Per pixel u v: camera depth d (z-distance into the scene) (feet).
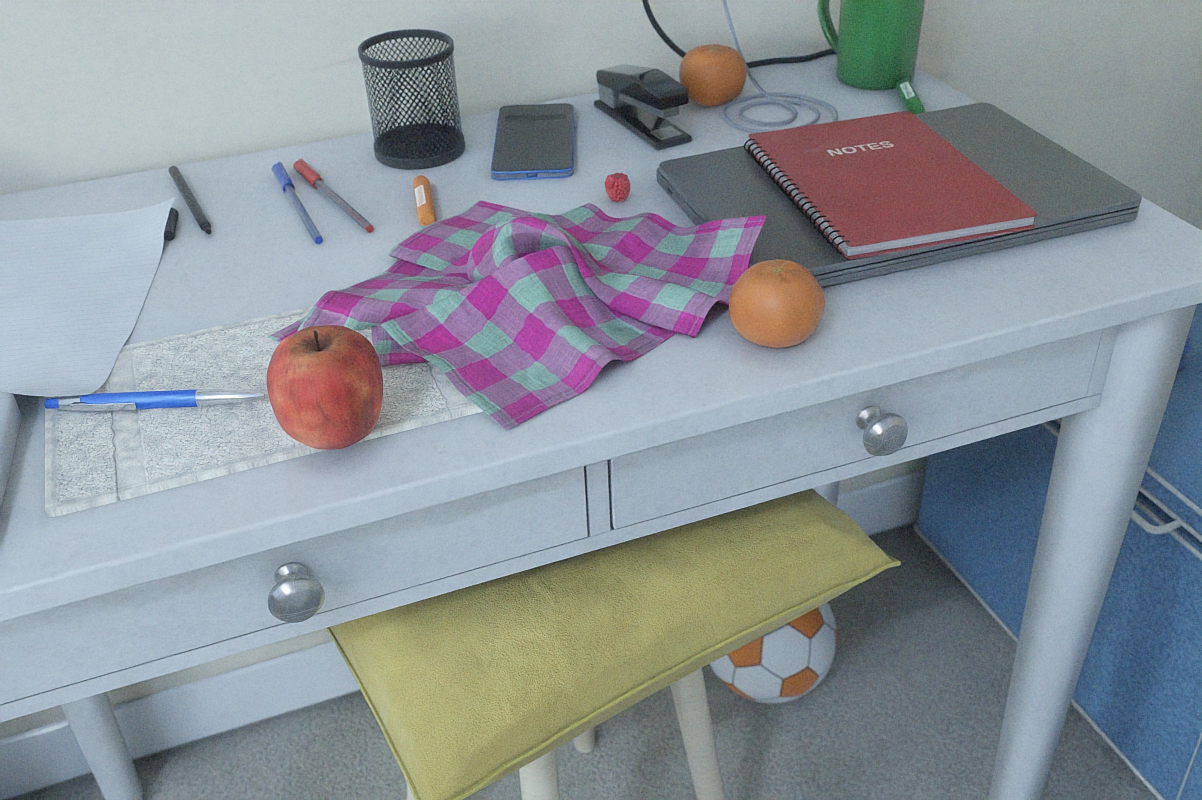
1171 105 4.938
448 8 3.662
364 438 2.435
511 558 2.704
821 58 4.090
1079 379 3.058
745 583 2.964
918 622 5.253
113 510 2.291
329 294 2.751
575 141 3.611
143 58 3.432
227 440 2.434
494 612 2.798
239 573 2.443
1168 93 4.896
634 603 2.869
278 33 3.525
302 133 3.709
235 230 3.216
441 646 2.756
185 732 4.823
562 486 2.629
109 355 2.702
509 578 2.856
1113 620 4.380
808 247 2.897
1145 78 4.810
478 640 2.758
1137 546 4.159
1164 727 4.261
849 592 5.415
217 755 4.818
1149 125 4.954
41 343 2.782
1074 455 3.305
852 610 5.324
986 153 3.284
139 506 2.298
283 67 3.582
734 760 4.700
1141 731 4.386
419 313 2.702
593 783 4.638
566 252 2.750
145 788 4.706
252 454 2.393
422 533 2.559
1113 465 3.233
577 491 2.653
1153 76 4.819
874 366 2.598
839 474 2.940
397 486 2.318
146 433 2.464
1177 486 3.929
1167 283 2.817
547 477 2.600
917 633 5.202
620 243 3.010
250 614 2.511
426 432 2.454
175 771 4.764
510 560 2.703
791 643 4.602
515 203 3.288
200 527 2.241
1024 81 4.601
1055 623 3.596
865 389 2.624
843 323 2.731
